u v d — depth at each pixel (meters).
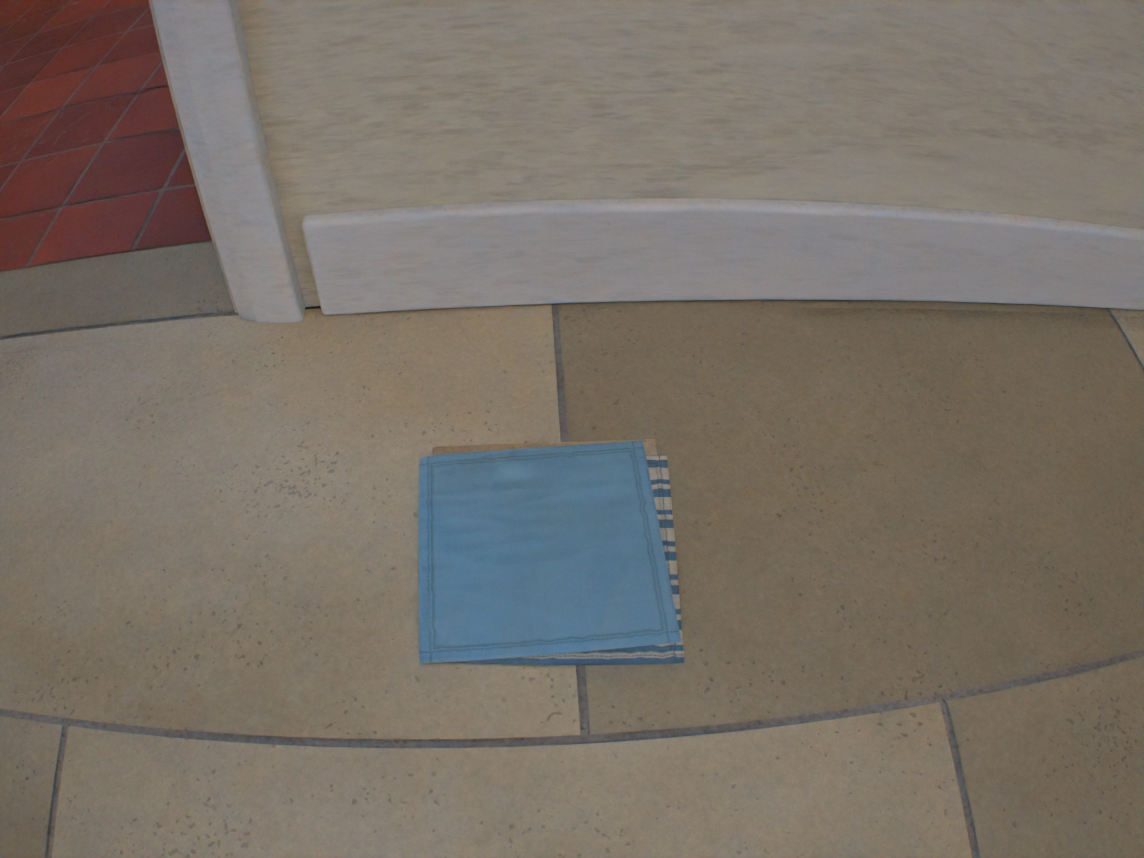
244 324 0.725
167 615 0.538
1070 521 0.591
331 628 0.538
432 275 0.700
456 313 0.731
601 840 0.451
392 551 0.578
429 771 0.478
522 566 0.568
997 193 0.668
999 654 0.521
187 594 0.550
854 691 0.510
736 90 0.594
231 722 0.491
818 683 0.514
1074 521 0.591
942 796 0.458
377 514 0.597
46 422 0.651
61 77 1.147
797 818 0.457
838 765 0.477
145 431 0.645
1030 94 0.584
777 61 0.574
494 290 0.718
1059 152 0.628
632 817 0.461
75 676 0.502
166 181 0.893
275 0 0.509
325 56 0.550
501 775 0.478
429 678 0.518
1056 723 0.483
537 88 0.588
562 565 0.569
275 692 0.507
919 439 0.645
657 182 0.660
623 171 0.650
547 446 0.637
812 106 0.605
